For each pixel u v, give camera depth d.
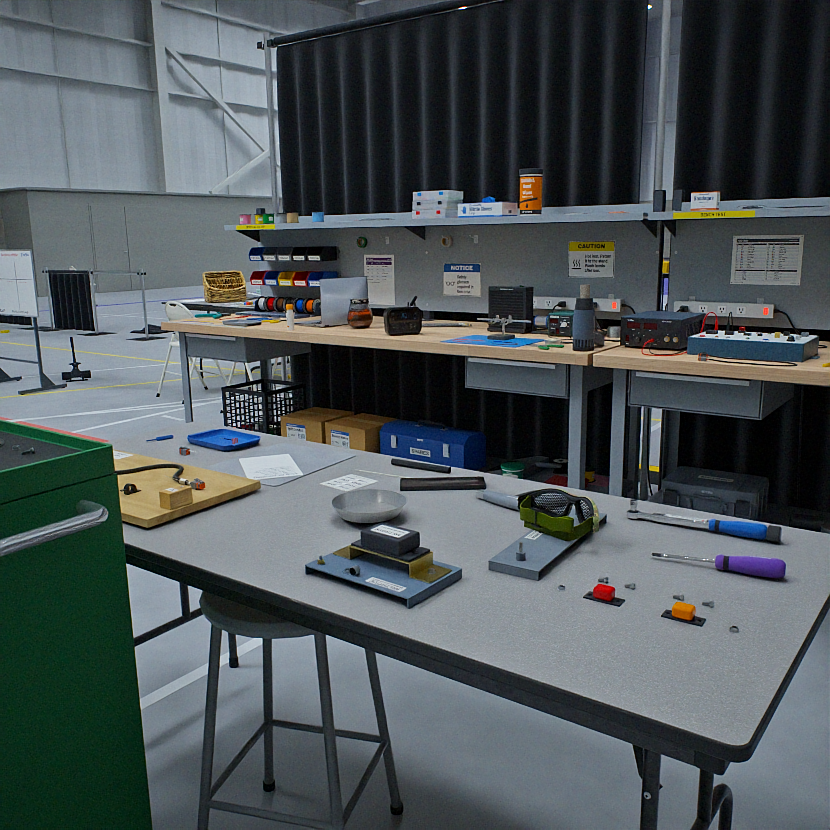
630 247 3.524
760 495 3.092
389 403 4.715
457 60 4.022
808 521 2.989
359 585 1.317
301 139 4.690
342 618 1.211
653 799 1.212
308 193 4.752
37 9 19.943
